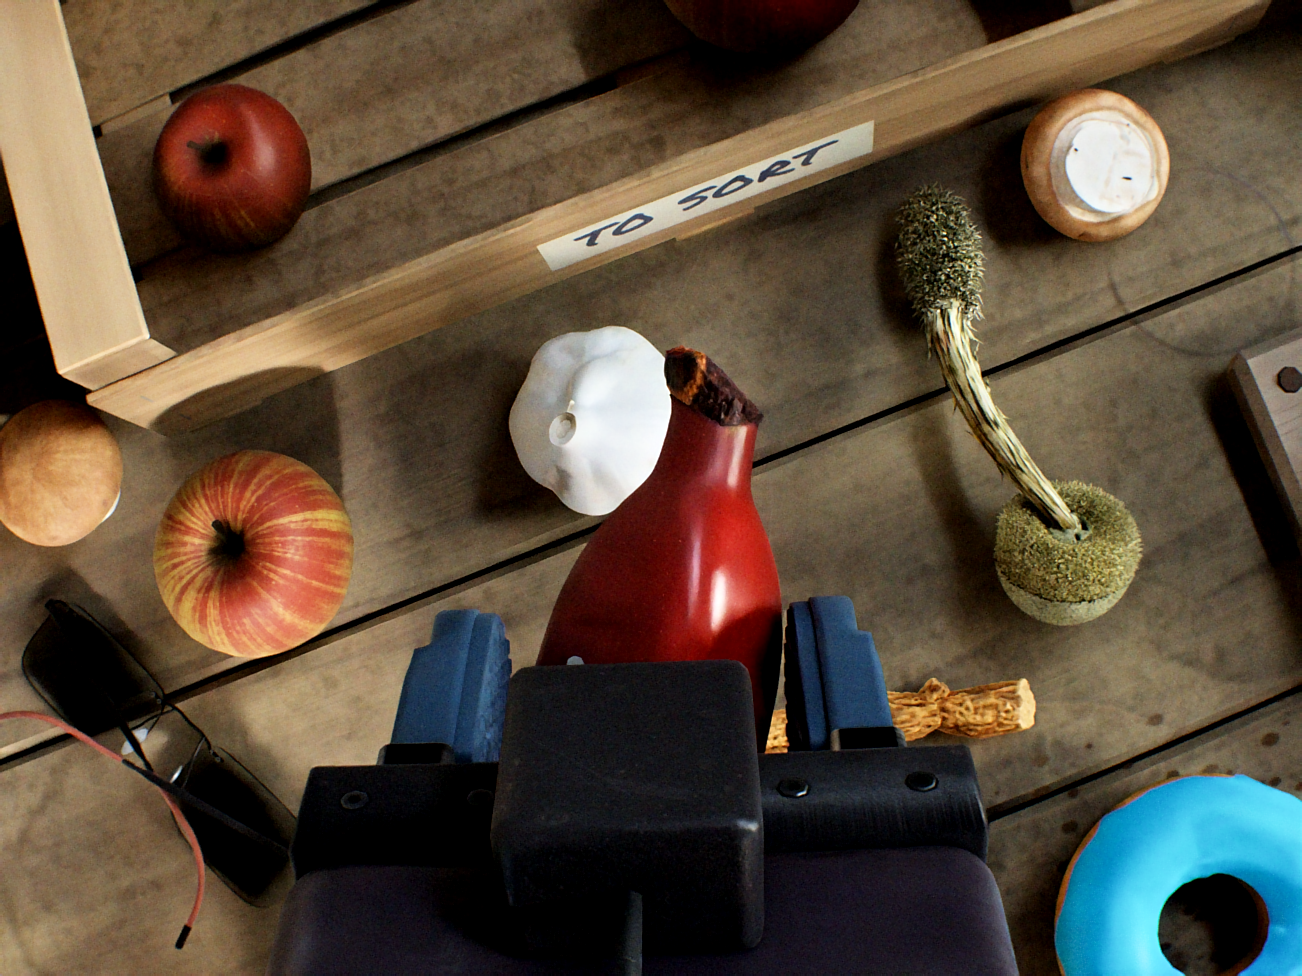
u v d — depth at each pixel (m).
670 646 0.280
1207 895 0.514
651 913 0.195
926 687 0.522
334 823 0.226
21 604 0.569
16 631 0.568
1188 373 0.536
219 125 0.524
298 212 0.551
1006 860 0.523
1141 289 0.541
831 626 0.275
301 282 0.565
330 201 0.575
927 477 0.541
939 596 0.536
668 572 0.282
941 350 0.526
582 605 0.288
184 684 0.562
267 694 0.556
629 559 0.286
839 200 0.556
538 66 0.565
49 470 0.533
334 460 0.563
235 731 0.555
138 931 0.550
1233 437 0.532
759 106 0.555
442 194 0.563
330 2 0.577
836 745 0.245
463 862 0.222
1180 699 0.523
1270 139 0.542
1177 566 0.529
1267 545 0.526
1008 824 0.525
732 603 0.285
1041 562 0.493
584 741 0.204
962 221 0.532
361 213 0.565
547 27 0.567
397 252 0.562
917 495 0.541
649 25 0.563
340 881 0.214
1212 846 0.482
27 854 0.558
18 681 0.566
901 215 0.540
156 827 0.554
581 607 0.288
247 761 0.554
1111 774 0.525
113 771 0.558
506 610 0.551
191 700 0.558
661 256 0.560
